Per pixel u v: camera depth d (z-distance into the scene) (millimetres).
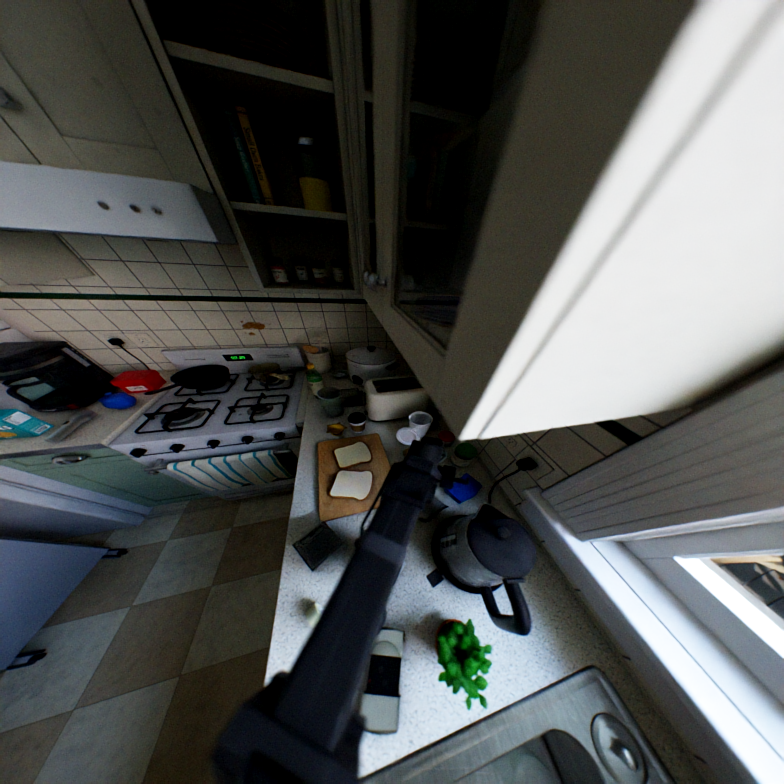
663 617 334
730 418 231
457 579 448
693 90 54
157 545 1128
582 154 69
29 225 423
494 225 110
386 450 767
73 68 380
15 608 769
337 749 129
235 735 125
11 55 361
